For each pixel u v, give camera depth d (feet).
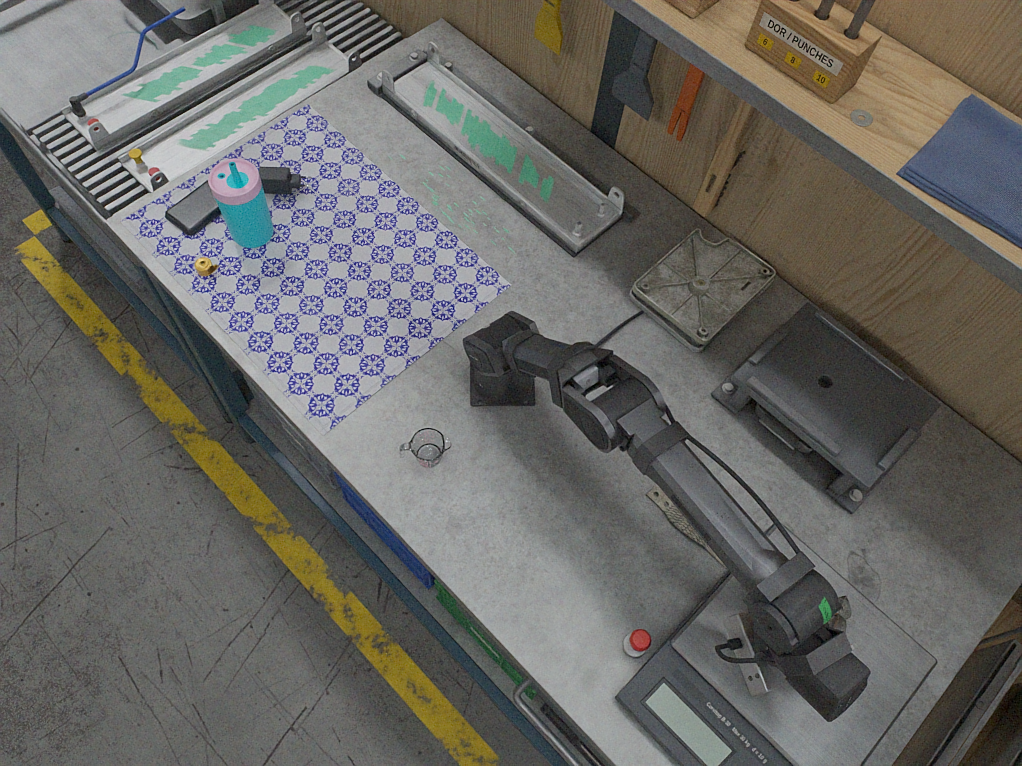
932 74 3.226
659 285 4.410
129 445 7.076
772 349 4.058
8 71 5.833
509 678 5.838
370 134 4.927
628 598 3.739
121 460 7.011
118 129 5.170
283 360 4.198
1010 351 3.847
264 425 6.624
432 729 6.174
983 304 3.795
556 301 4.453
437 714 6.223
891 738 3.524
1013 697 4.588
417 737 6.144
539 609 3.695
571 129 5.030
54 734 6.025
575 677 3.570
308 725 6.142
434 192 4.751
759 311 4.493
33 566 6.568
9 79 5.799
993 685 4.239
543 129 5.018
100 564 6.603
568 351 3.198
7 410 7.164
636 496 3.966
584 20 4.541
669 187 4.889
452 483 3.946
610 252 4.621
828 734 3.277
